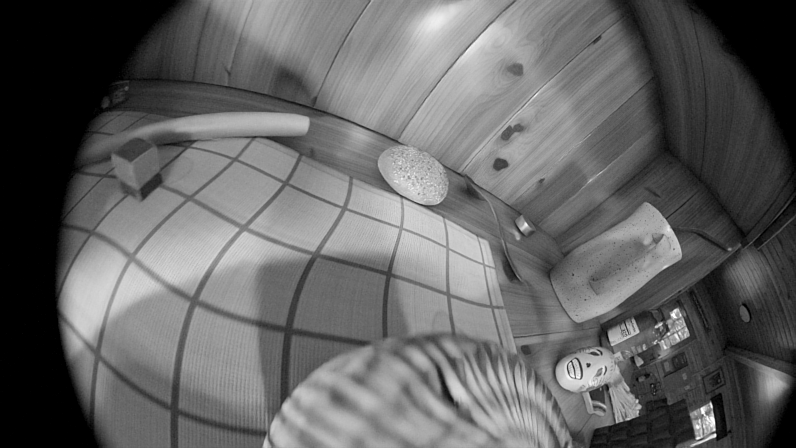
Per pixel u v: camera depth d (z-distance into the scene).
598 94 0.199
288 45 0.110
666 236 0.173
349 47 0.137
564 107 0.227
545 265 0.342
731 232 0.152
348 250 0.120
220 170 0.084
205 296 0.058
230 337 0.059
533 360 0.173
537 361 0.176
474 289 0.174
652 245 0.190
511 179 0.346
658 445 0.085
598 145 0.285
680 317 2.517
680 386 2.086
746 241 0.117
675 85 0.110
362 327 0.101
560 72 0.179
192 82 0.080
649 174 0.318
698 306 2.186
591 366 0.160
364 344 0.097
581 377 0.161
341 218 0.130
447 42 0.151
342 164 0.162
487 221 0.278
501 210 0.350
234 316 0.064
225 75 0.101
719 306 1.658
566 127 0.258
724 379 1.284
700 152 0.159
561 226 0.489
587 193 0.395
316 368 0.077
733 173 0.098
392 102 0.209
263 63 0.115
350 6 0.094
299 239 0.103
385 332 0.107
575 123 0.250
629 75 0.155
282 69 0.131
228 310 0.064
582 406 0.186
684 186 0.244
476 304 0.165
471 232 0.226
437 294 0.145
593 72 0.169
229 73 0.102
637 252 0.206
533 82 0.197
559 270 0.303
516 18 0.120
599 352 0.167
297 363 0.073
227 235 0.076
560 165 0.326
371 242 0.135
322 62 0.143
